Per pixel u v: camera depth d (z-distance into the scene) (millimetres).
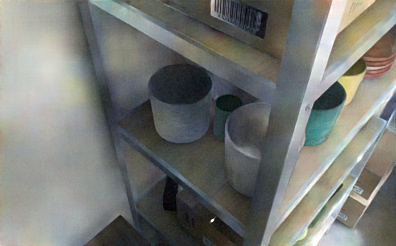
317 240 1868
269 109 742
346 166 1261
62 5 654
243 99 900
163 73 835
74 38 707
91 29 670
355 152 1305
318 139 812
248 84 456
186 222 1056
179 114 757
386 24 537
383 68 978
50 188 869
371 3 563
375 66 962
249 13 454
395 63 1052
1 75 633
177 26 521
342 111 912
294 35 365
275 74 446
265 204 577
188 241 1065
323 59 383
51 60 694
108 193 1065
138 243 1050
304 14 345
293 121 432
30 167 789
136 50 852
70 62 729
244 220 700
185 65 836
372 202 2174
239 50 481
